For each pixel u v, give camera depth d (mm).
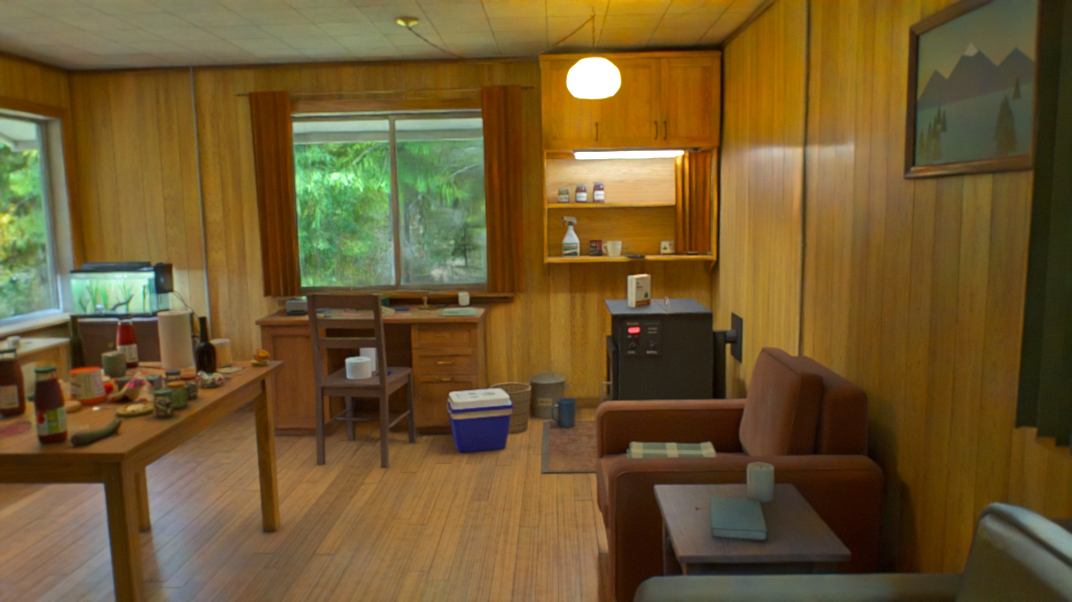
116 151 5096
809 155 3118
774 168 3616
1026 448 1693
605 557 3008
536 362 5204
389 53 4752
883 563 2457
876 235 2478
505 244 5022
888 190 2382
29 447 2133
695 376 4071
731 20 4049
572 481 3846
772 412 2530
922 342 2176
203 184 5109
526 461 4161
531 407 5232
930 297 2125
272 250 5059
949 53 1988
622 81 4662
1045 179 1480
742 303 4283
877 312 2480
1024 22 1665
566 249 4930
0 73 4405
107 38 4160
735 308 4452
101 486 3882
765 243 3794
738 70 4282
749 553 1756
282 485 3860
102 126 5077
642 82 4660
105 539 3246
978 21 1847
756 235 3961
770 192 3691
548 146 4715
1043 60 1461
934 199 2093
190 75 5001
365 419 4315
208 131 5064
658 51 4848
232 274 5181
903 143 2273
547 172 5030
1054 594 1174
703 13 3892
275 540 3213
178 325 3174
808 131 3124
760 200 3872
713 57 4622
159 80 5030
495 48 4668
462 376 4590
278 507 3338
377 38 4326
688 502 2065
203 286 5197
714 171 4777
